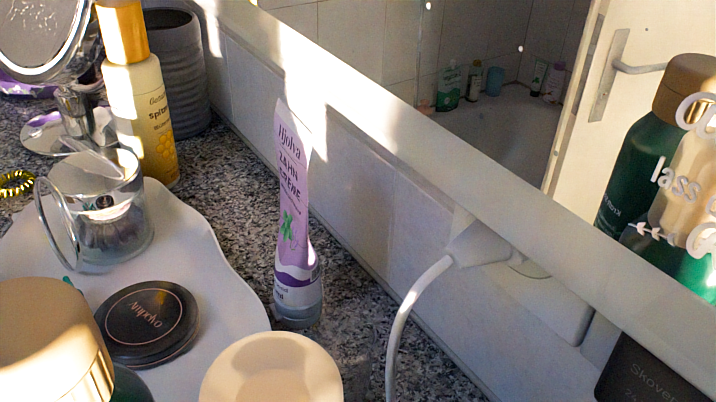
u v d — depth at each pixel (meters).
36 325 0.116
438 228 0.312
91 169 0.367
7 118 0.548
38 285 0.126
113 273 0.377
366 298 0.375
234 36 0.477
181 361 0.323
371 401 0.312
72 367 0.116
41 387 0.111
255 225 0.432
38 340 0.113
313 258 0.322
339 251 0.412
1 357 0.110
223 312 0.351
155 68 0.407
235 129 0.544
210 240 0.383
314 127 0.402
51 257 0.387
